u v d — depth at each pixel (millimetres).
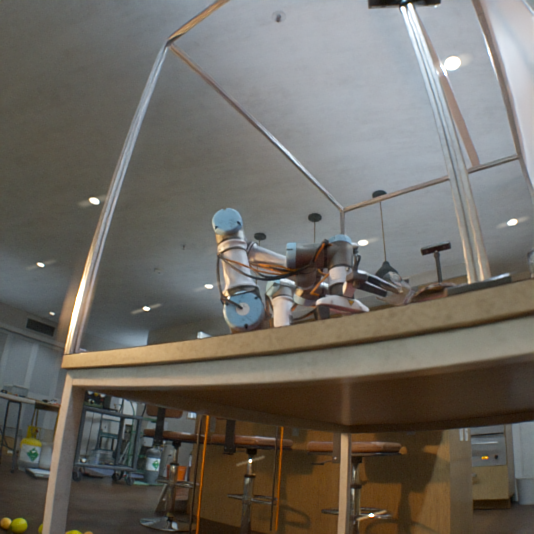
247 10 1799
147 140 2712
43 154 2868
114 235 4006
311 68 2101
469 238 363
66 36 1925
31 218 3783
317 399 758
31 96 2323
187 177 3079
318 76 2147
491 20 864
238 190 3196
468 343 304
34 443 3493
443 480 1831
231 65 2117
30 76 2170
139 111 990
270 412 1077
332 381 385
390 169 2820
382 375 348
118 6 1775
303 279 1024
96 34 1925
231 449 2013
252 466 2092
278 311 1291
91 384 626
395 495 1954
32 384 6755
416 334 335
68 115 2491
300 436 2499
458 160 398
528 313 278
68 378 684
